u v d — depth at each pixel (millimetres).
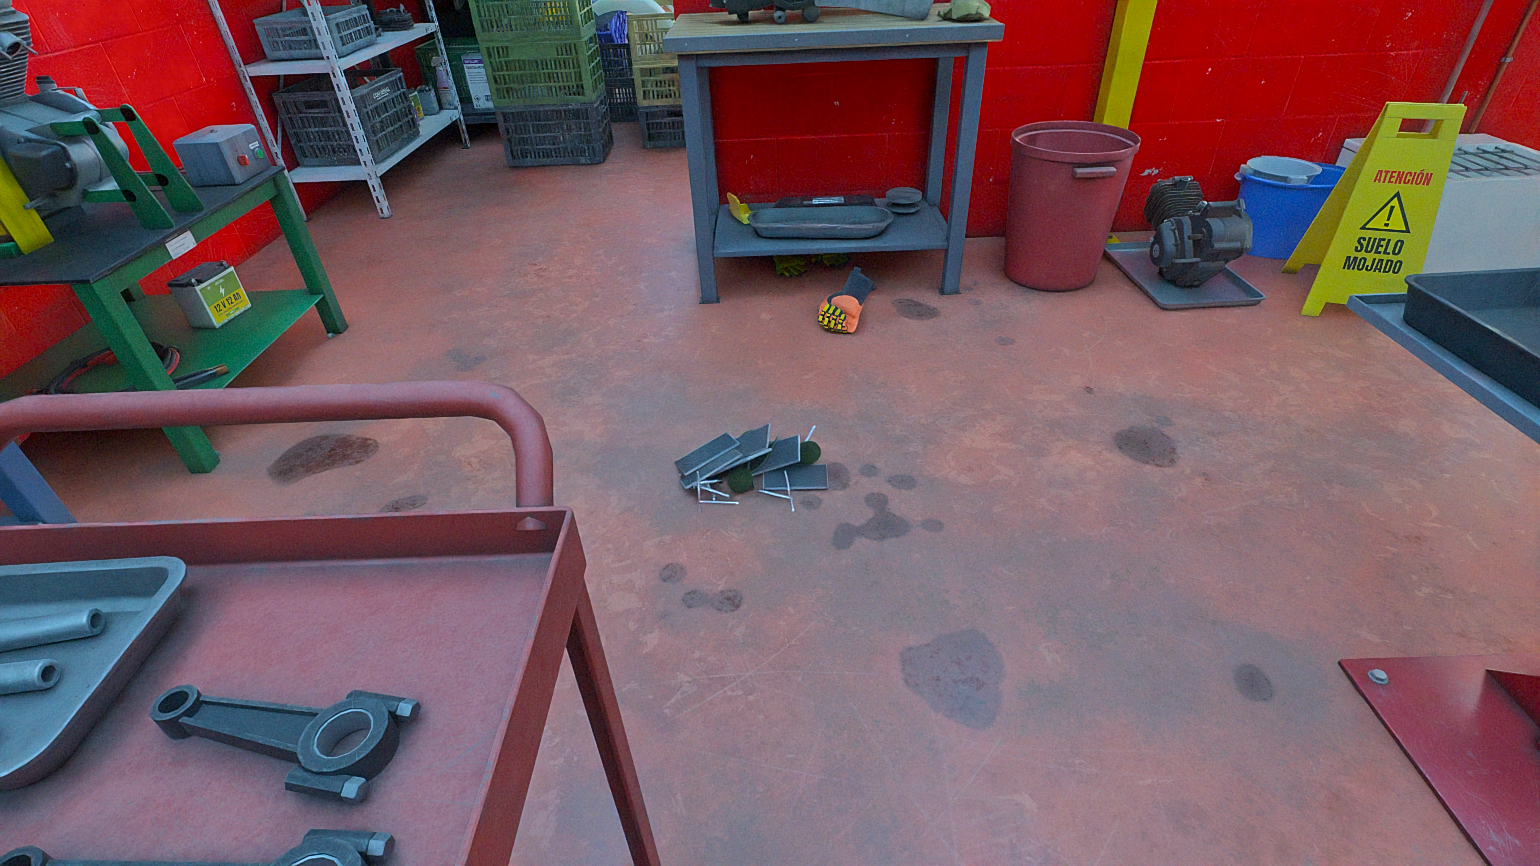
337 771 363
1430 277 1221
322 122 3196
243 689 423
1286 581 1451
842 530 1609
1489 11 2469
